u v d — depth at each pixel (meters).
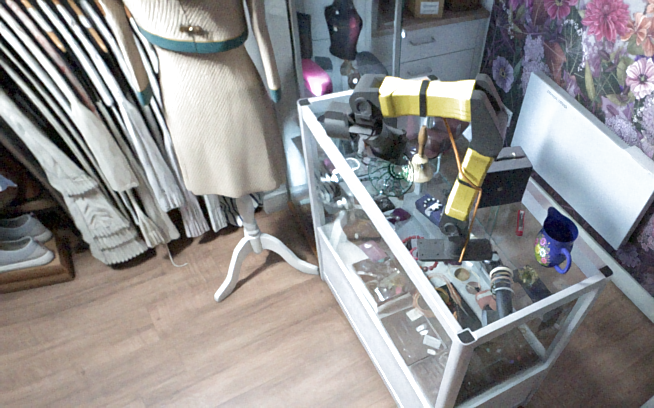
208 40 1.303
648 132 2.033
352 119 0.996
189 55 1.334
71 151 1.949
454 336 1.145
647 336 2.389
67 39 1.487
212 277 2.151
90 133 1.580
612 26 1.957
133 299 2.025
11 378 1.776
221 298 2.084
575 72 2.205
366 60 1.722
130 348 1.906
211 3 1.233
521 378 1.716
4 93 1.540
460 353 1.164
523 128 2.505
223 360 1.947
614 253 2.475
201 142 1.542
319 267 2.179
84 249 2.117
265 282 2.184
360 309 1.863
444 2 2.377
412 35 2.313
